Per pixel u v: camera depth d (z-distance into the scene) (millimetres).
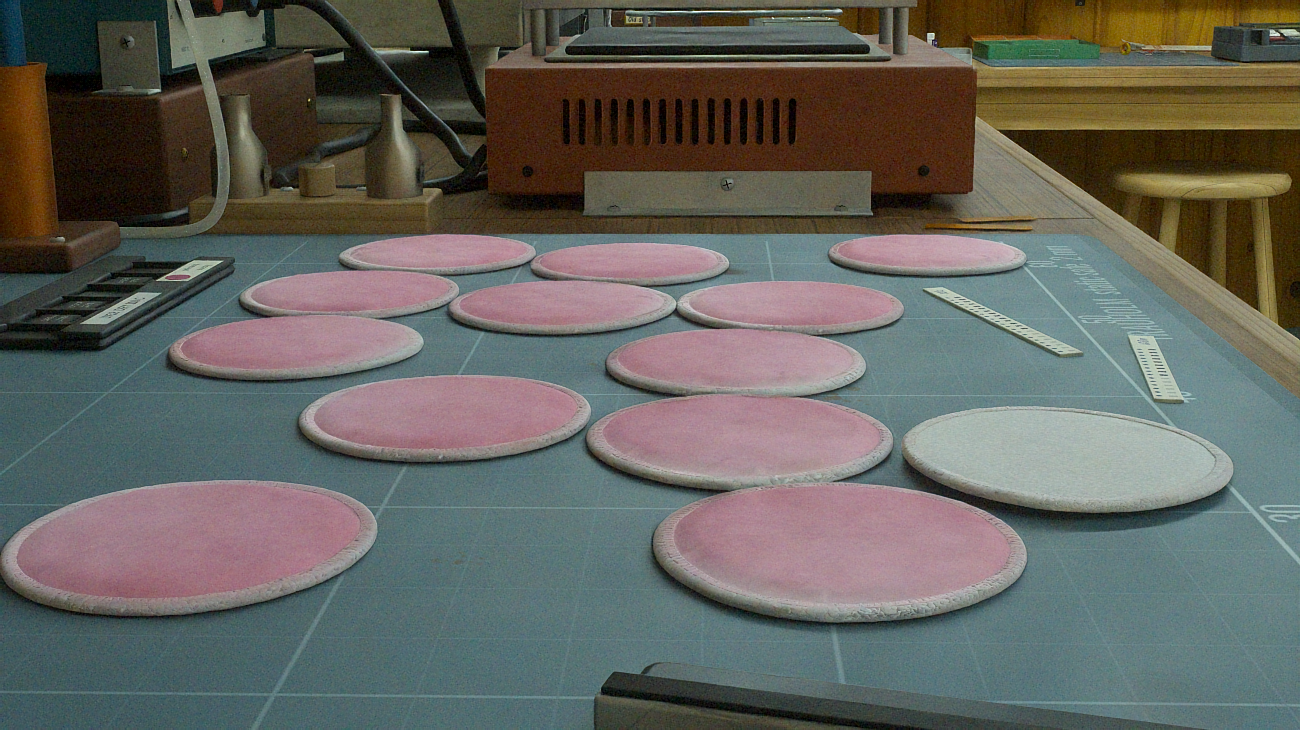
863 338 554
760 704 242
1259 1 3484
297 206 763
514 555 362
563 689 298
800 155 821
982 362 522
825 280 647
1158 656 310
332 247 723
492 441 432
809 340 532
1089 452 414
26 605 337
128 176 796
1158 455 412
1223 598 336
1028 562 356
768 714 241
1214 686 297
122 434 452
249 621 328
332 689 298
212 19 893
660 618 328
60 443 445
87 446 442
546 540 371
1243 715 286
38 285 648
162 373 516
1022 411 451
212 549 353
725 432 433
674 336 538
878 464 423
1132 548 364
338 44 1253
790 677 282
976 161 1004
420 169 775
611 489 405
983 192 885
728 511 375
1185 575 348
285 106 1013
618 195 827
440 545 368
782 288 609
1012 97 3038
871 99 813
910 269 653
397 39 1251
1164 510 388
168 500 385
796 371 495
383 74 969
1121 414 465
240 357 516
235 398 487
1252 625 323
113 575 340
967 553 349
